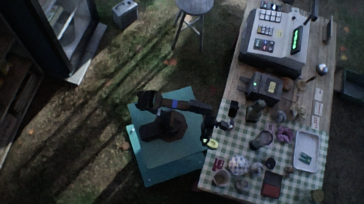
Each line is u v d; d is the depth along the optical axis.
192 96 1.874
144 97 1.405
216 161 1.631
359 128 2.633
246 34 1.867
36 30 1.812
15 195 2.107
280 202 1.576
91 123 2.394
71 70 2.364
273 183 1.612
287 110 1.797
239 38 1.964
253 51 1.771
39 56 2.243
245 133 1.712
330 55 2.000
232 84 1.826
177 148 1.738
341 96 2.687
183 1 2.237
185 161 2.355
